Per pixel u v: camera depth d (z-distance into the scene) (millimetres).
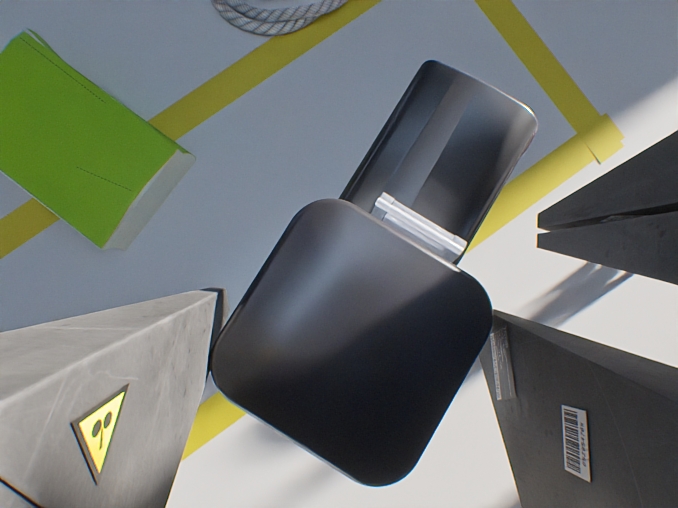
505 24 417
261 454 373
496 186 156
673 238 87
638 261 95
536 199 402
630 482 64
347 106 404
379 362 113
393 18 413
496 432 382
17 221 382
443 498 375
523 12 419
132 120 352
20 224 382
